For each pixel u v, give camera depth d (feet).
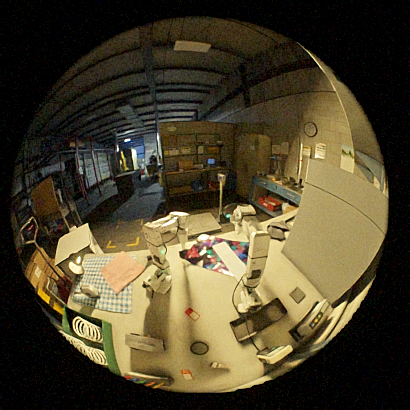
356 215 0.352
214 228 6.558
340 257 0.499
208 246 1.882
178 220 1.319
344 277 0.336
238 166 10.426
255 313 0.792
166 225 1.134
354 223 0.374
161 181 12.046
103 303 0.770
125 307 0.838
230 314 0.854
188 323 0.785
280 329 0.496
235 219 1.428
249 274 0.908
